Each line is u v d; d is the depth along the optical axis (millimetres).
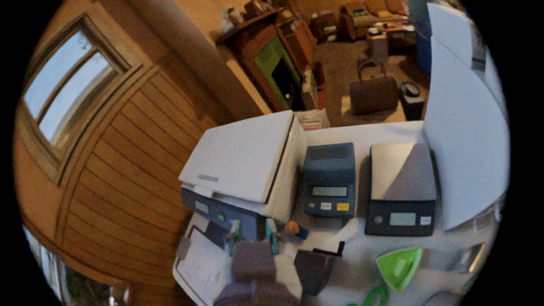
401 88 804
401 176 233
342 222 292
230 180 355
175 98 932
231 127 517
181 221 922
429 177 184
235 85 1045
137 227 660
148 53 726
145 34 666
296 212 372
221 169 402
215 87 1117
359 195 304
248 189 307
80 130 398
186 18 627
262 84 1144
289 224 292
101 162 527
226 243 166
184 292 789
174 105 932
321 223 309
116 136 610
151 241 714
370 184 281
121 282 427
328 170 300
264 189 287
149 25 663
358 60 1781
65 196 291
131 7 480
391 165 260
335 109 1497
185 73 983
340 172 287
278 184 319
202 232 496
